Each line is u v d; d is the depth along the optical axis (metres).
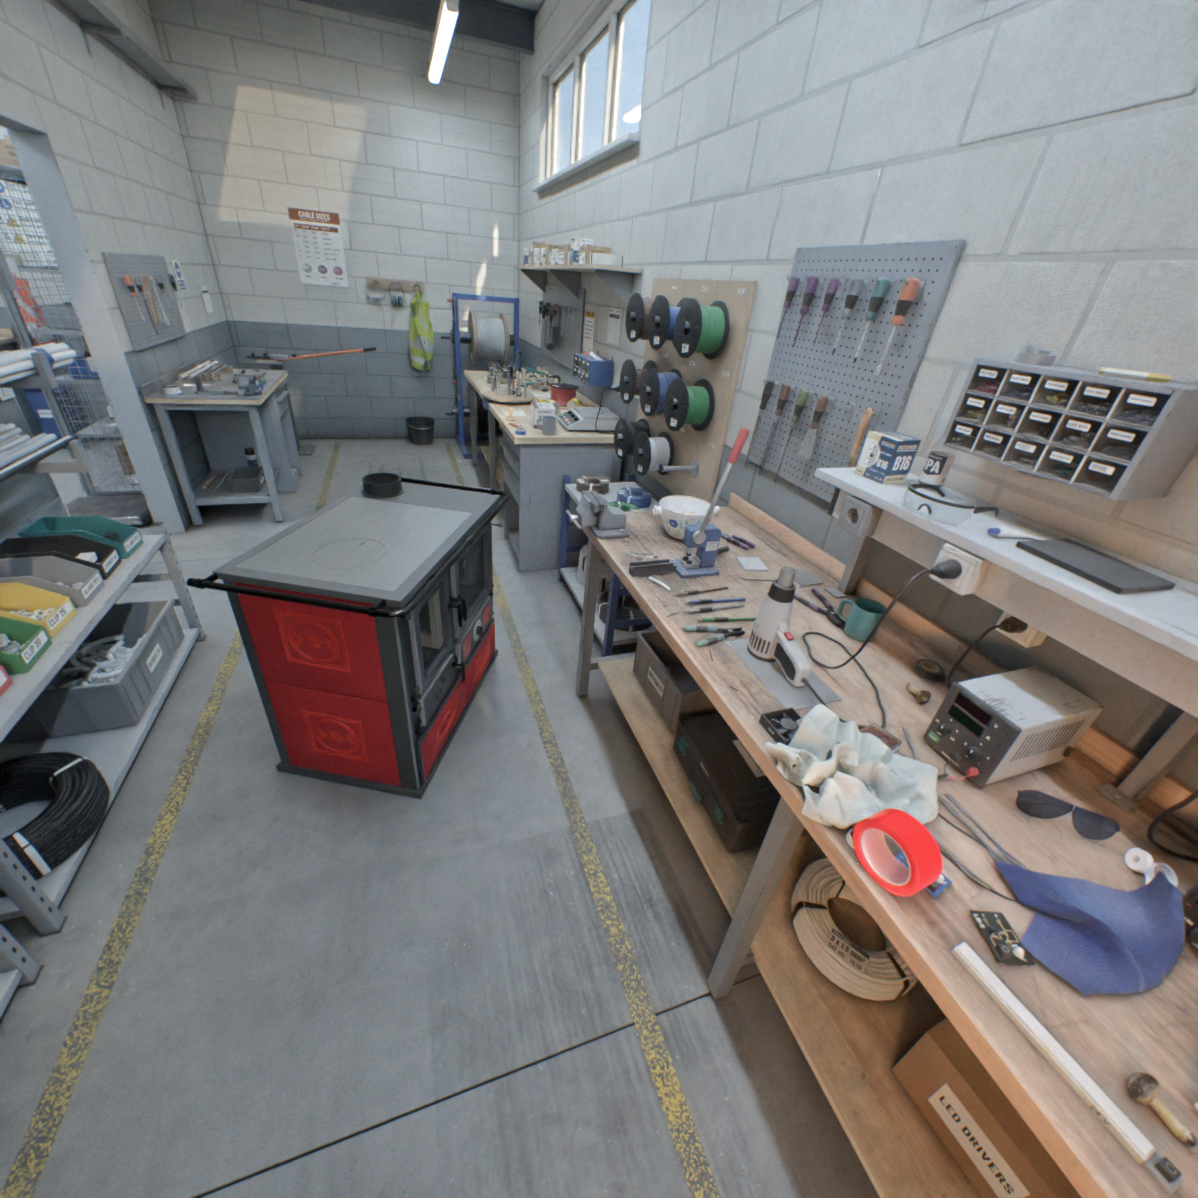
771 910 1.449
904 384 1.405
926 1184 1.014
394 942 1.482
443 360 5.668
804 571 1.727
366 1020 1.323
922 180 1.320
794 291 1.713
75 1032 1.258
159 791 1.834
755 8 1.818
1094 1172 0.548
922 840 0.758
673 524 1.831
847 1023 1.233
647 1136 1.182
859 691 1.213
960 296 1.260
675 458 2.621
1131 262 0.965
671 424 2.297
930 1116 1.084
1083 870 0.855
